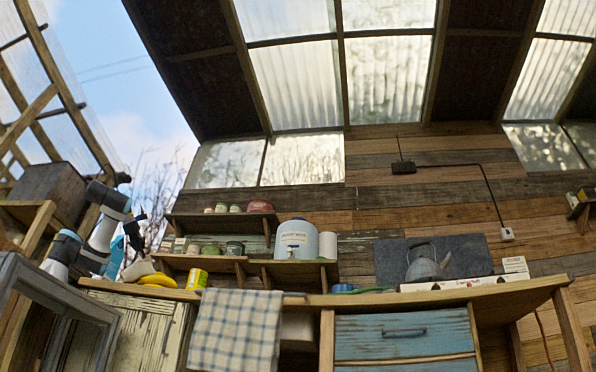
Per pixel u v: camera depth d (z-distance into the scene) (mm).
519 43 1703
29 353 811
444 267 1197
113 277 1188
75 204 2081
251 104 2294
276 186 2083
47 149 2238
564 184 1743
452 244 1619
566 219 1578
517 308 1040
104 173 2375
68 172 2024
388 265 1602
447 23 1579
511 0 1477
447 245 1621
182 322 978
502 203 1742
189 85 2146
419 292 930
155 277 1151
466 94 2107
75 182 2095
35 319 852
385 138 2257
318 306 963
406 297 927
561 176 1789
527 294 907
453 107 2222
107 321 841
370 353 853
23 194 1853
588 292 1261
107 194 939
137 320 997
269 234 1781
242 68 2028
